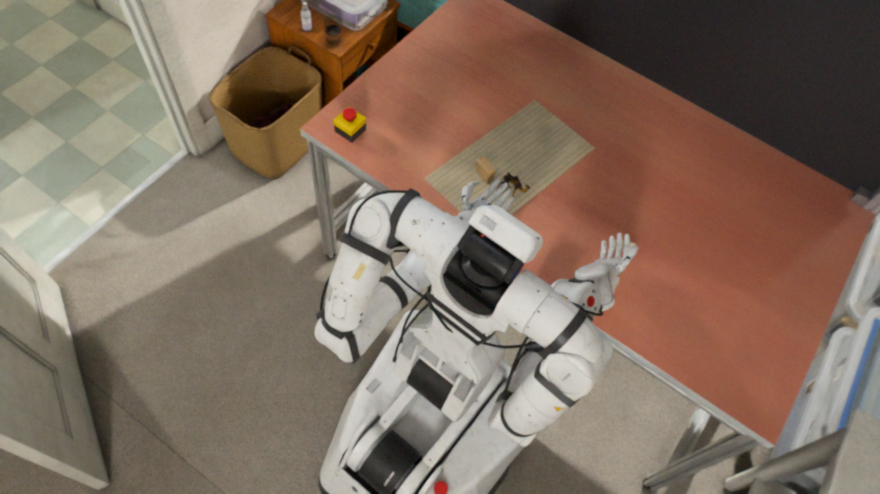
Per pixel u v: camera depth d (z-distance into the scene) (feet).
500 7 7.263
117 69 9.792
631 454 7.376
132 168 8.894
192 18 7.571
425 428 6.264
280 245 8.441
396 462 5.678
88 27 10.204
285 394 7.451
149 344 7.637
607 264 4.921
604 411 7.612
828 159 6.188
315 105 8.639
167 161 8.989
